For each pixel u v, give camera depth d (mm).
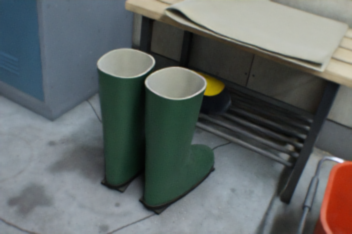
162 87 925
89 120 1320
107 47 1401
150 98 835
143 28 1082
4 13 1142
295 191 1167
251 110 1415
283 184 1185
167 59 1495
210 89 1201
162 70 897
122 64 977
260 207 1097
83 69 1326
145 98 870
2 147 1161
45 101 1240
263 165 1245
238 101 1298
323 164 1287
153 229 991
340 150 1313
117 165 1022
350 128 1262
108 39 1387
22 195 1024
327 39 989
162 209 1035
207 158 1121
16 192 1030
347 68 888
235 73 1374
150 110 852
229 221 1043
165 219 1021
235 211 1074
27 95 1274
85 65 1327
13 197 1015
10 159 1125
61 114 1317
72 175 1106
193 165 1043
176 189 1029
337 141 1304
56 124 1280
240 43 918
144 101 940
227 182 1162
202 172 1103
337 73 865
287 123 1245
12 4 1106
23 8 1091
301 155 1020
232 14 1058
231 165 1226
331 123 1285
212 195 1112
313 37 992
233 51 1337
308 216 1092
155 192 991
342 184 918
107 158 1022
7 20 1150
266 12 1107
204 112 1203
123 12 1404
